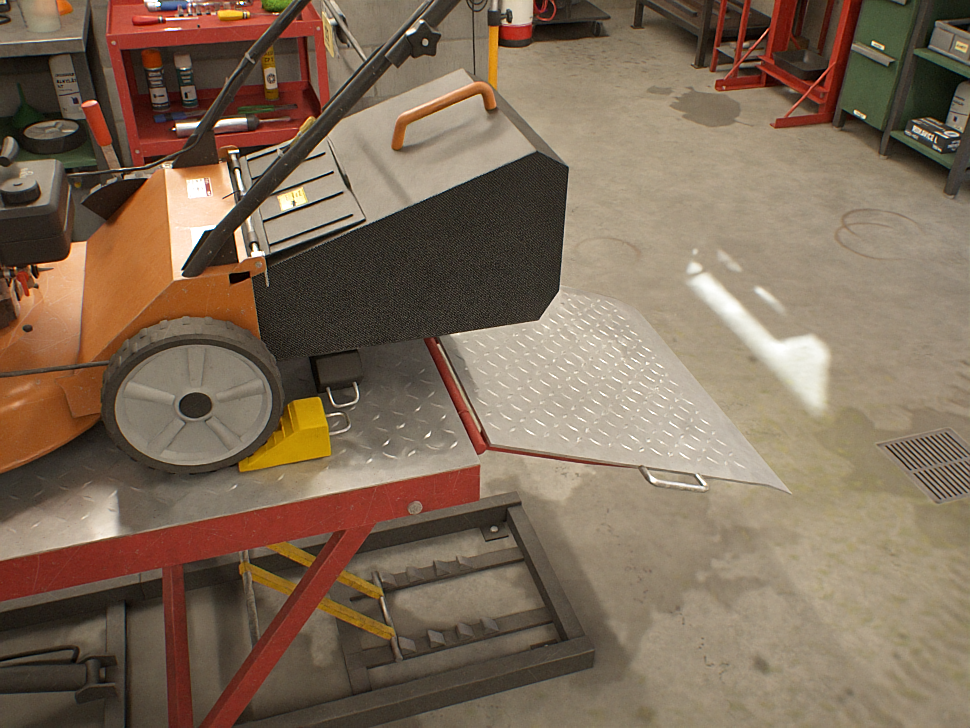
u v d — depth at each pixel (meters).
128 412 1.217
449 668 1.937
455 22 3.531
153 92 3.201
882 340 2.981
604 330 1.946
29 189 1.202
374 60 1.102
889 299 3.191
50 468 1.302
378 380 1.485
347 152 1.454
